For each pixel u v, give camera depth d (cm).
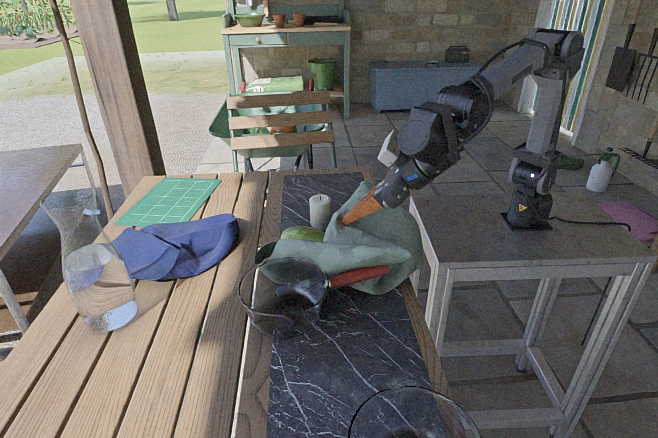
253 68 432.5
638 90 267.0
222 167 308.8
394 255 65.8
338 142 351.1
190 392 58.1
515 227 95.9
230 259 85.8
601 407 132.1
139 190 114.9
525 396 136.6
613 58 278.1
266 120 164.7
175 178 120.8
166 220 99.7
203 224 97.4
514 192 94.6
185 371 61.3
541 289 127.7
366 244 74.1
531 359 134.8
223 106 245.3
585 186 271.9
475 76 64.8
